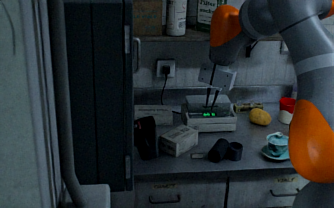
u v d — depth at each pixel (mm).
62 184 736
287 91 2232
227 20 1506
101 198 693
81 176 904
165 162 1697
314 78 1123
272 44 2129
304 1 1134
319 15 1190
